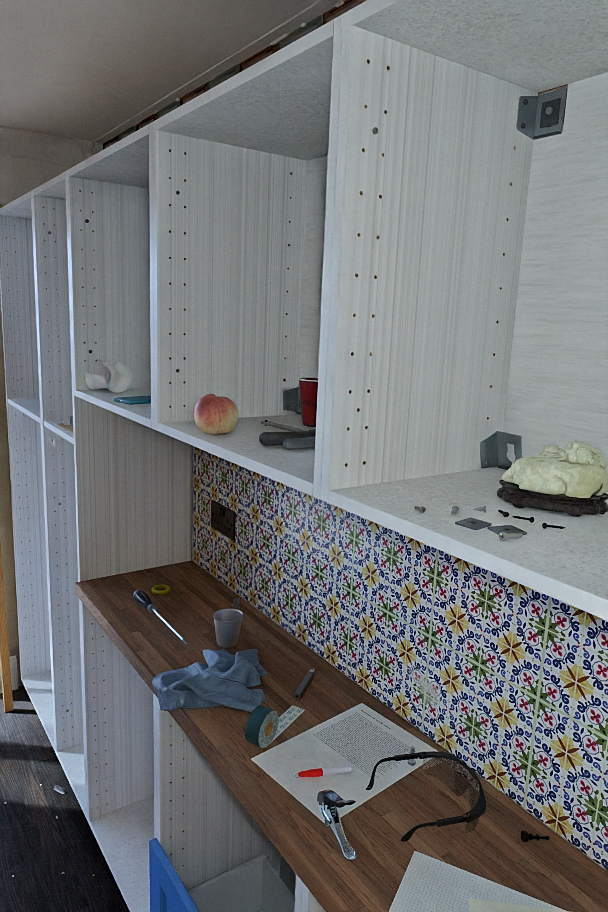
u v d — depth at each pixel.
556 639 1.042
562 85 0.934
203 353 1.397
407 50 0.822
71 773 2.346
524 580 0.634
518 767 1.126
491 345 1.016
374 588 1.408
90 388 1.872
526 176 0.988
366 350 0.878
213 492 2.014
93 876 2.040
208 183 1.331
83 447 1.911
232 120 1.170
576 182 0.930
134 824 2.125
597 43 0.792
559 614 1.033
